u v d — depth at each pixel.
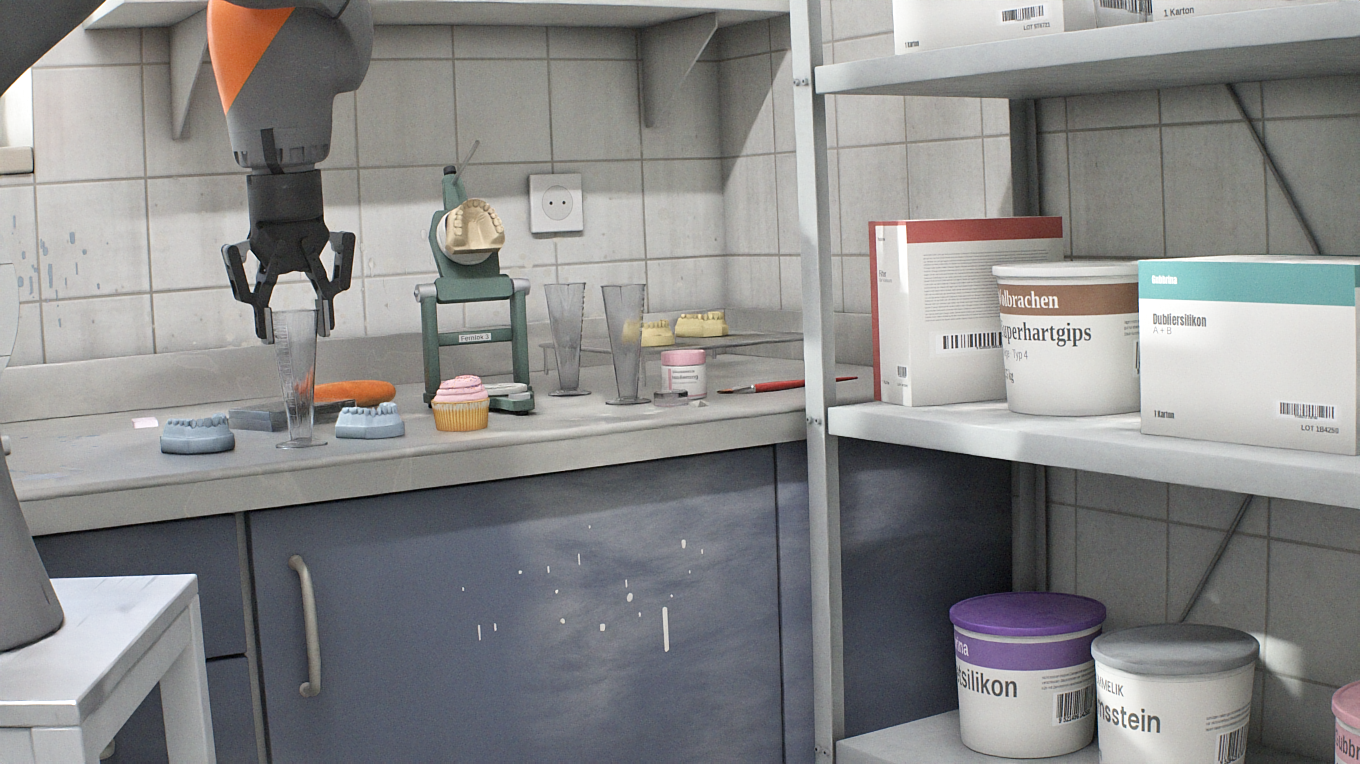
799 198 1.829
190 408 2.100
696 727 1.852
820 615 1.866
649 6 2.217
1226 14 1.303
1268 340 1.383
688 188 2.540
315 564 1.604
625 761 1.806
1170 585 1.862
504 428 1.759
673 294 2.539
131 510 1.482
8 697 0.952
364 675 1.639
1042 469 2.016
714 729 1.865
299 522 1.593
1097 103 1.891
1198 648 1.612
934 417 1.700
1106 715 1.619
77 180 2.055
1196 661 1.566
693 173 2.543
